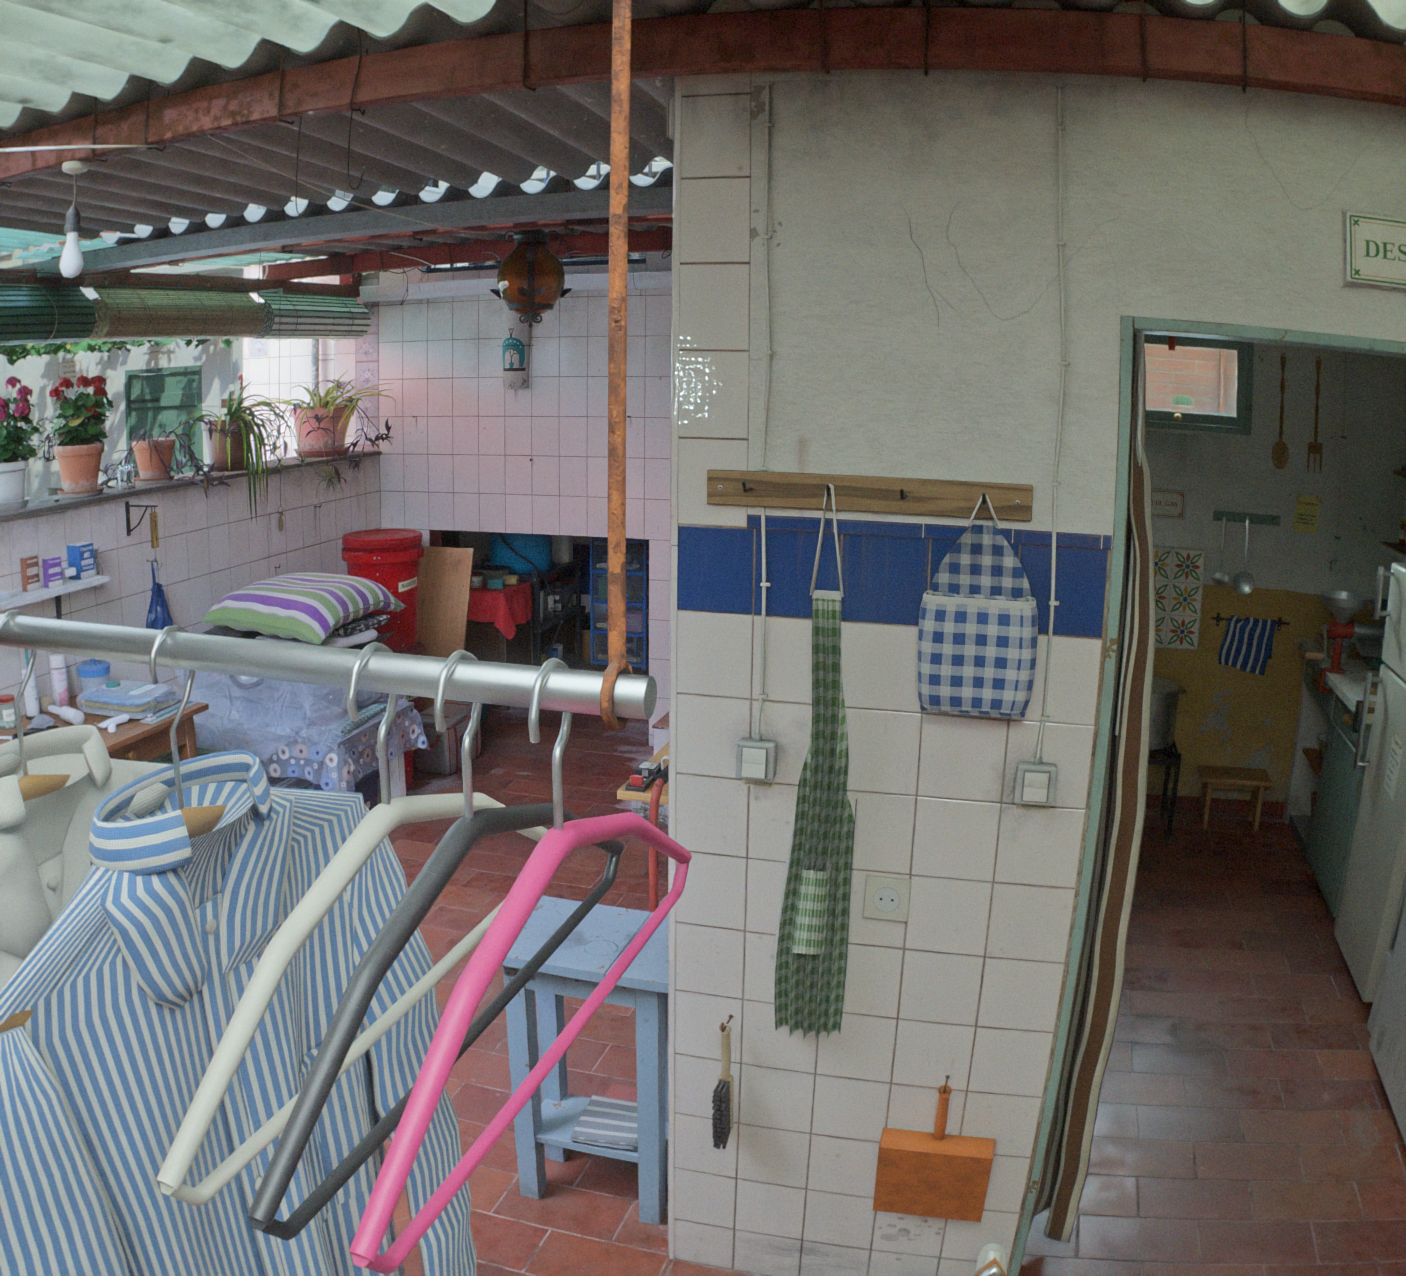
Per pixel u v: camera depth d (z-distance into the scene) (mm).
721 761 2205
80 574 4089
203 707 4165
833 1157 2309
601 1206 2673
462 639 6333
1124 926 2238
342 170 3087
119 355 9230
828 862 2128
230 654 559
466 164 3298
